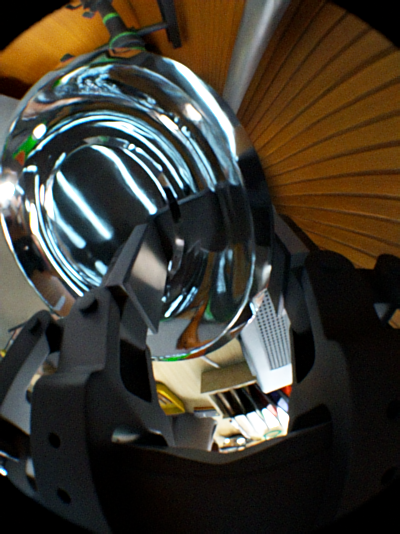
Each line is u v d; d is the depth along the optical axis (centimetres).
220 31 10.0
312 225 20.1
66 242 9.1
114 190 6.9
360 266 12.8
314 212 18.4
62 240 9.1
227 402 43.4
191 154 5.4
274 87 12.0
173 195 6.7
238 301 6.2
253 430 61.0
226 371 44.1
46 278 10.0
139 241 5.8
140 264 5.3
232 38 9.9
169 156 5.9
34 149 5.6
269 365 21.9
